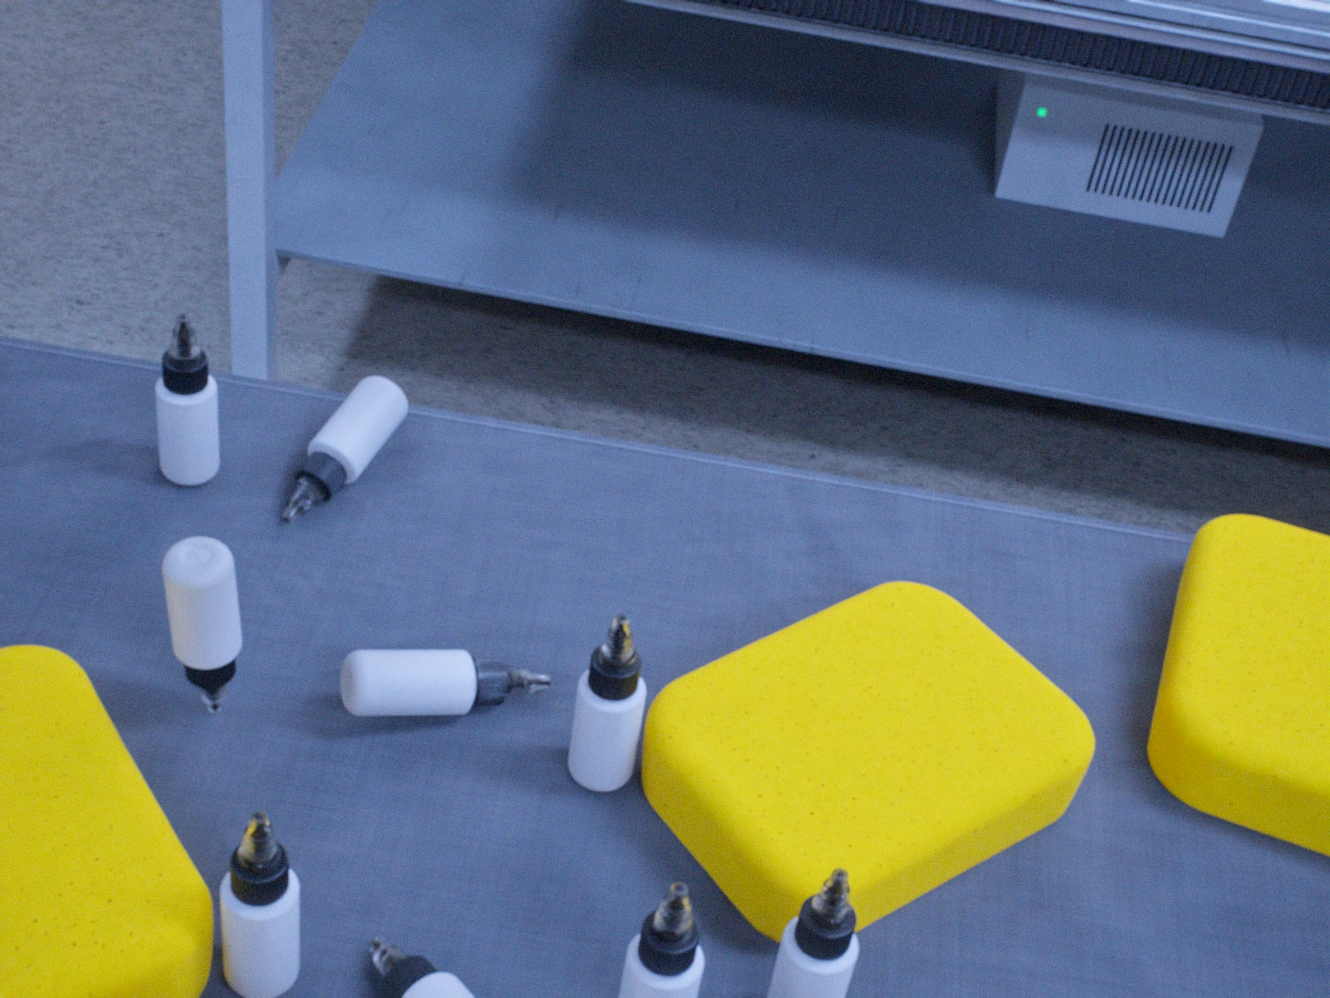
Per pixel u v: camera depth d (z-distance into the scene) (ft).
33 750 2.682
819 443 8.372
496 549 3.332
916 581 3.398
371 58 8.856
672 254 7.939
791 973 2.545
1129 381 7.645
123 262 8.765
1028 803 2.887
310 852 2.803
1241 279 8.311
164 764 2.893
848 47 9.489
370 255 7.680
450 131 8.458
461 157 8.308
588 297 7.640
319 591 3.205
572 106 8.744
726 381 8.628
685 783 2.817
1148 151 8.334
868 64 9.381
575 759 2.919
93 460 3.382
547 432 3.587
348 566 3.258
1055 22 6.317
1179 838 3.020
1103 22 6.359
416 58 8.905
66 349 3.604
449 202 8.034
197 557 2.761
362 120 8.440
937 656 3.036
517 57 9.024
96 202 9.096
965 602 3.372
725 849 2.775
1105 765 3.119
